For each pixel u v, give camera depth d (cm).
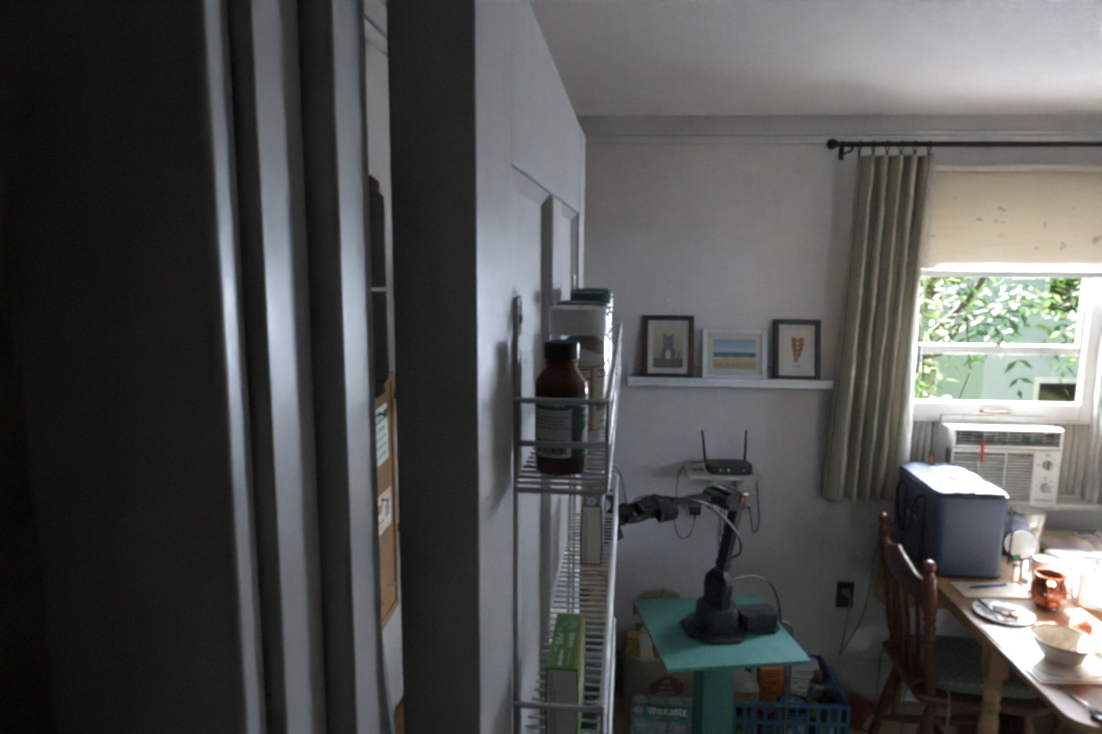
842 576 312.5
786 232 293.0
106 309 23.8
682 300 299.5
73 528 25.0
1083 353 297.6
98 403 24.3
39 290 23.9
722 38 185.4
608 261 299.1
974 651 262.6
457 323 38.4
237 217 24.6
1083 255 278.3
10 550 27.4
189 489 24.6
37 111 23.0
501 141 44.0
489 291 41.4
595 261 299.4
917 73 219.3
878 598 307.9
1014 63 207.0
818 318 297.2
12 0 22.6
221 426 24.2
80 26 22.5
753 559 313.8
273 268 26.0
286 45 26.7
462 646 41.1
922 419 304.0
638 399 306.7
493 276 42.5
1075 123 280.5
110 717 26.0
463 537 40.2
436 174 37.4
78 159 23.2
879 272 279.8
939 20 169.8
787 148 288.3
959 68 213.1
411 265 38.2
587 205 296.3
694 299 299.2
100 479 24.7
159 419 24.3
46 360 24.2
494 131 41.7
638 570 317.7
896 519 291.3
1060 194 277.3
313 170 28.6
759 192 291.4
